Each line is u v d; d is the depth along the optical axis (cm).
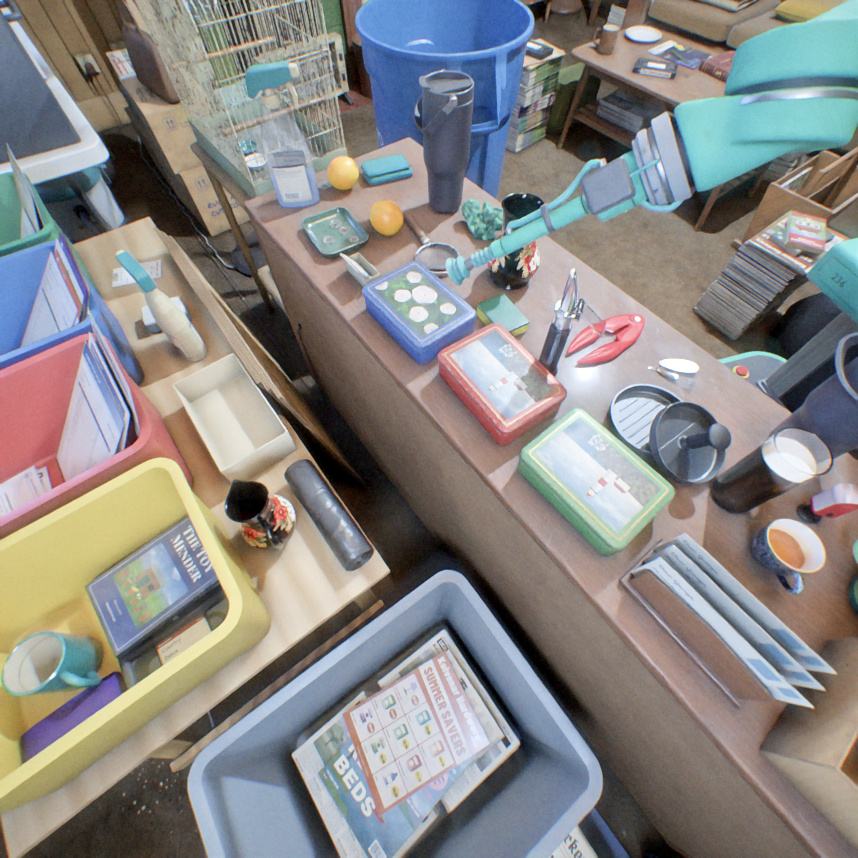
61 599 72.9
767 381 132.2
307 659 102.8
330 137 118.2
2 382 75.1
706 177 34.3
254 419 94.3
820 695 46.2
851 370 51.3
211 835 67.2
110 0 230.0
